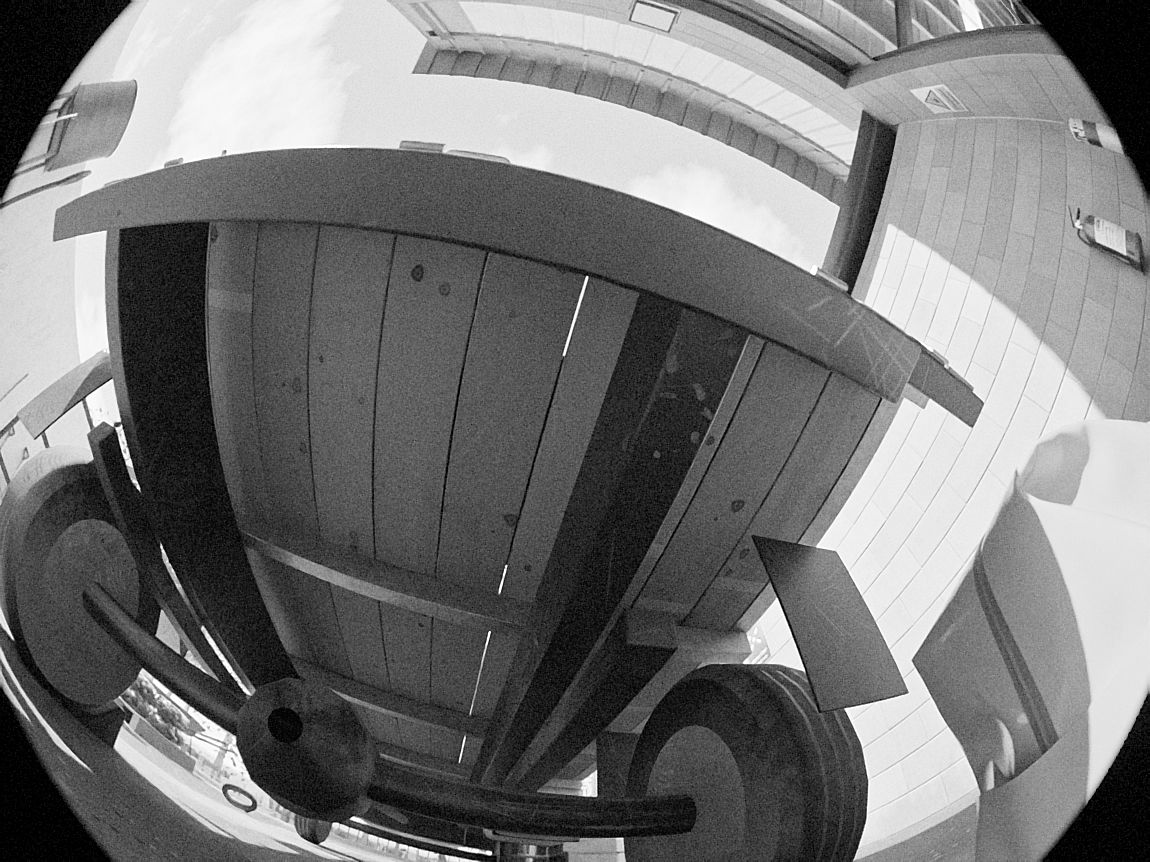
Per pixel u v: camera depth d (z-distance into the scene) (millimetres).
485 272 528
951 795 642
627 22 1987
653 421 334
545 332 570
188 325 424
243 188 164
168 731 1296
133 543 385
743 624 890
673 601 840
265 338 561
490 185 181
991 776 89
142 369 338
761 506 715
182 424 463
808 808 322
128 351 298
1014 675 93
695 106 3468
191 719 2079
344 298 537
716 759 548
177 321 394
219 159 149
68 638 235
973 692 126
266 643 822
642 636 398
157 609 621
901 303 1919
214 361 575
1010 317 1060
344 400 620
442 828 1874
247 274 502
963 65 599
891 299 2015
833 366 224
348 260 509
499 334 571
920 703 1134
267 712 383
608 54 2832
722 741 559
